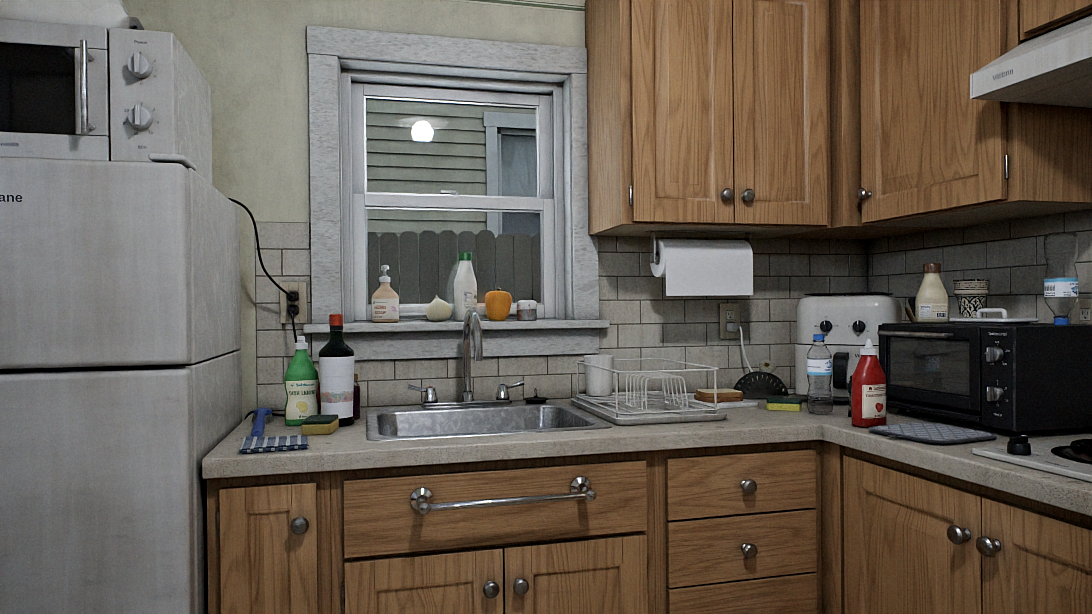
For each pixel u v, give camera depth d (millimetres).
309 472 1427
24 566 1214
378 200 2131
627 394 1857
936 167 1729
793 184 2005
